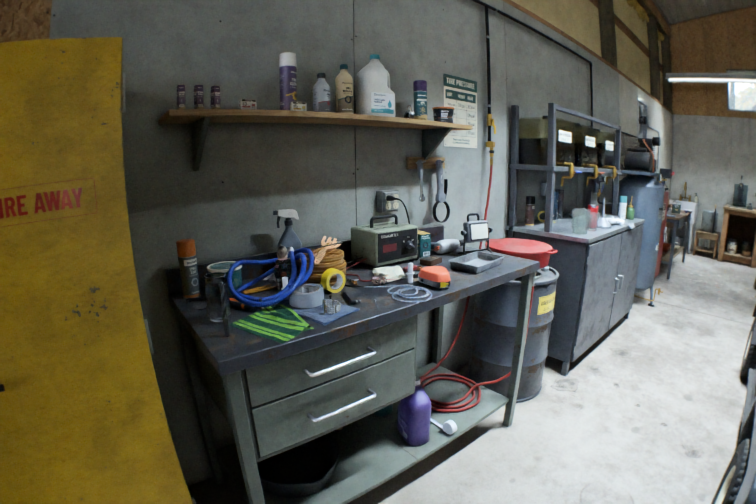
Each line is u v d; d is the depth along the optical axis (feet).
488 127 7.374
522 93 8.158
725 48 15.279
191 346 4.502
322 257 4.453
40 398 2.290
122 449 2.742
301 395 3.480
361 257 5.505
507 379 6.893
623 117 12.757
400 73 5.967
